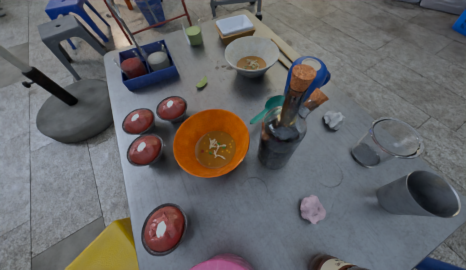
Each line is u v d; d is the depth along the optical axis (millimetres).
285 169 371
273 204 336
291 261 290
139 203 347
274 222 320
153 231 275
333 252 294
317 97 252
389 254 289
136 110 430
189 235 315
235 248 302
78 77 1302
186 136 372
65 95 974
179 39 638
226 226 320
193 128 383
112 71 560
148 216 303
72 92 1089
